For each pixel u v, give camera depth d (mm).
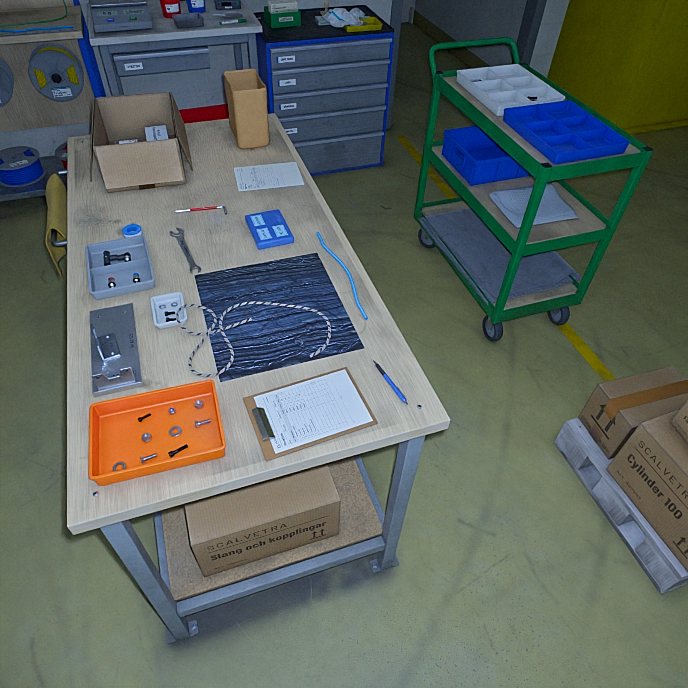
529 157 1872
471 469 2024
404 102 4216
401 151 3679
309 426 1100
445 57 4898
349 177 3428
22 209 3084
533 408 2226
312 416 1117
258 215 1574
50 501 1889
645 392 1857
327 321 1305
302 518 1458
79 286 1376
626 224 3159
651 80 3742
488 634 1639
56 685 1517
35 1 2716
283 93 3004
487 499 1942
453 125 3969
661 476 1644
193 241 1517
